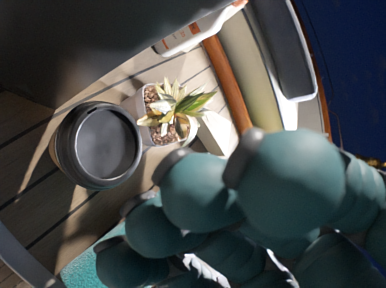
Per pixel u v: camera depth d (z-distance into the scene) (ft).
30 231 0.508
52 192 0.598
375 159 3.454
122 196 0.787
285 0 1.210
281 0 1.218
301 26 8.691
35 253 0.495
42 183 0.582
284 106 1.525
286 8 1.223
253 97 1.601
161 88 0.692
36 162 0.583
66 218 0.608
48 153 0.618
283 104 1.515
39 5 0.206
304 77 1.312
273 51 1.435
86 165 0.377
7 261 0.428
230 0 0.173
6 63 0.367
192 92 0.606
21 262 0.460
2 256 0.423
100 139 0.408
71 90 0.461
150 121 0.630
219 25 0.833
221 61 1.456
